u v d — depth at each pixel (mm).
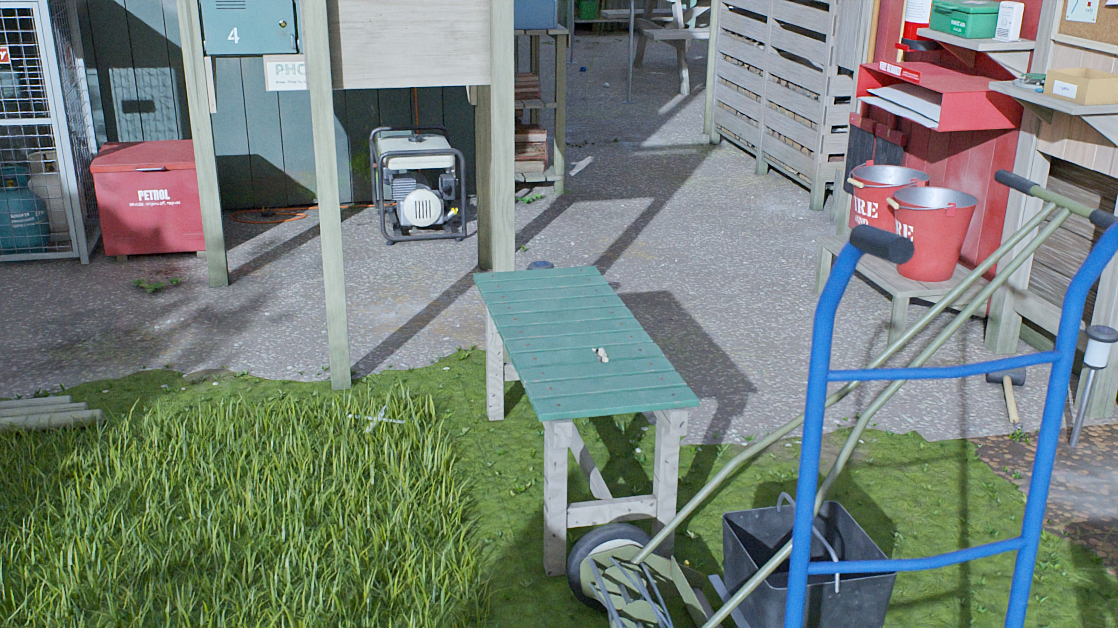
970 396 3493
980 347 3852
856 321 4061
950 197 3888
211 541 2695
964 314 2119
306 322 4000
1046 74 3202
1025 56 3532
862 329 3991
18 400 3292
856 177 4040
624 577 2380
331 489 2828
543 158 5588
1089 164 3305
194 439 3178
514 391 3491
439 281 4408
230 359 3696
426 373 3603
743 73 6084
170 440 3171
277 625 2408
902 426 3300
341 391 3474
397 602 2458
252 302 4176
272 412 3338
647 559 2418
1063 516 2853
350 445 3051
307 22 3068
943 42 3769
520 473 3020
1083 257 3572
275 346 3798
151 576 2551
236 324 3976
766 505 2882
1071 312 1465
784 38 5545
